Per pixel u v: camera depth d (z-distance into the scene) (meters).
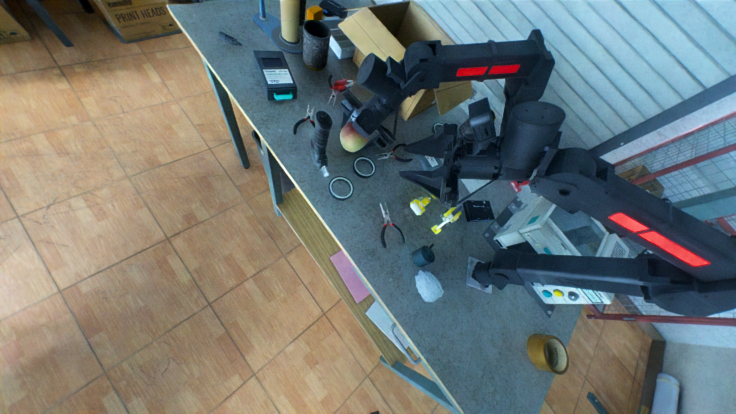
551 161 0.342
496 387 0.569
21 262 0.957
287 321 1.195
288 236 1.349
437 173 0.349
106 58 1.370
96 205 1.106
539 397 0.597
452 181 0.364
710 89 1.184
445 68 0.440
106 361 0.937
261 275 1.231
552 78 1.629
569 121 1.681
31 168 1.076
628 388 1.774
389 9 0.742
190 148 1.344
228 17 0.709
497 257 0.563
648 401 1.731
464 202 0.739
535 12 1.524
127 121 1.285
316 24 0.683
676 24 1.177
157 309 1.045
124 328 0.988
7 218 0.990
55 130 1.159
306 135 0.649
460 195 0.761
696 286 0.314
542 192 0.337
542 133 0.290
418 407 1.252
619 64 1.381
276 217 1.365
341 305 1.309
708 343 1.776
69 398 0.872
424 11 0.789
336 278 1.161
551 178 0.318
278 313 1.194
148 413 0.924
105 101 1.284
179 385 0.981
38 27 1.307
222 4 0.720
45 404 0.848
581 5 1.367
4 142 1.077
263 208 1.359
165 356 0.999
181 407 0.960
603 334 1.889
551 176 0.320
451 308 0.605
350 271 1.185
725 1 1.051
